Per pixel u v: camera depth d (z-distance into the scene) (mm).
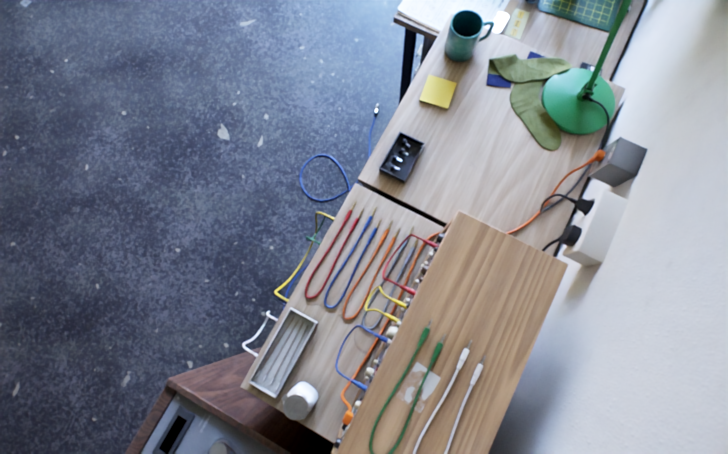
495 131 974
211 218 1893
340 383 853
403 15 1234
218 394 1021
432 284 600
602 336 577
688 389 390
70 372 1751
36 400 1728
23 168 1973
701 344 401
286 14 2137
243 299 1804
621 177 751
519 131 973
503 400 562
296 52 2083
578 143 962
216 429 947
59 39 2135
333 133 1976
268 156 1956
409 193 944
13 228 1905
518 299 592
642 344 486
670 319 461
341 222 932
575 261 745
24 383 1745
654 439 399
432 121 984
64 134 2009
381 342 870
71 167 1968
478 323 586
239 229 1877
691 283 457
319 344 872
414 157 960
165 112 2023
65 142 1999
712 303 414
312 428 834
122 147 1986
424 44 1427
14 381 1748
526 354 575
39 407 1721
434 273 604
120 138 1997
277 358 864
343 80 2040
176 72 2073
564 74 984
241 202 1907
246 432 933
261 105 2019
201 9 2156
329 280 903
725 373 360
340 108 2005
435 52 1027
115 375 1744
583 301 684
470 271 603
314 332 878
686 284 464
